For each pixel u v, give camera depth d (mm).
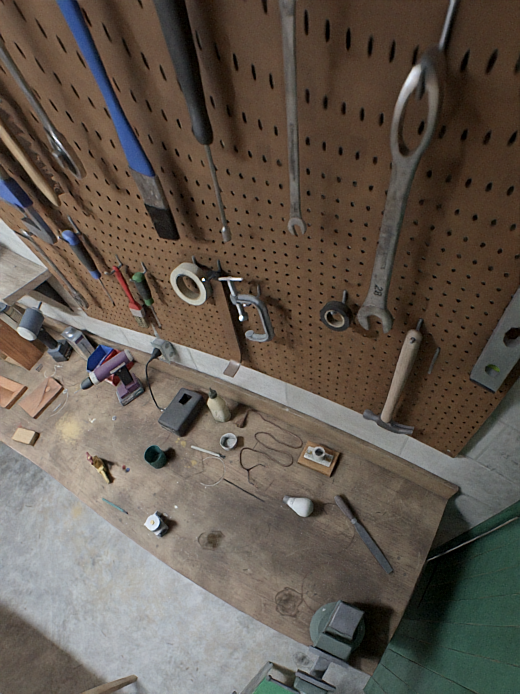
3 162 663
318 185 388
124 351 1066
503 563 938
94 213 628
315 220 439
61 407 1263
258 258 564
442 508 1099
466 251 378
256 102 356
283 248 519
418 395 731
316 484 1129
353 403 892
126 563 1918
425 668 1082
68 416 1245
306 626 980
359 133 330
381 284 457
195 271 616
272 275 595
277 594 1012
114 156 503
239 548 1060
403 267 454
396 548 1057
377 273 442
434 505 1103
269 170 399
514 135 306
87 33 380
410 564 1039
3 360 1370
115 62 414
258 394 1143
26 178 659
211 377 1173
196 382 1245
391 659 1539
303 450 1149
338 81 315
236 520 1090
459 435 776
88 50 386
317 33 307
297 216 403
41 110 475
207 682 1691
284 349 816
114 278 806
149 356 1223
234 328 786
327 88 321
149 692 1653
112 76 426
